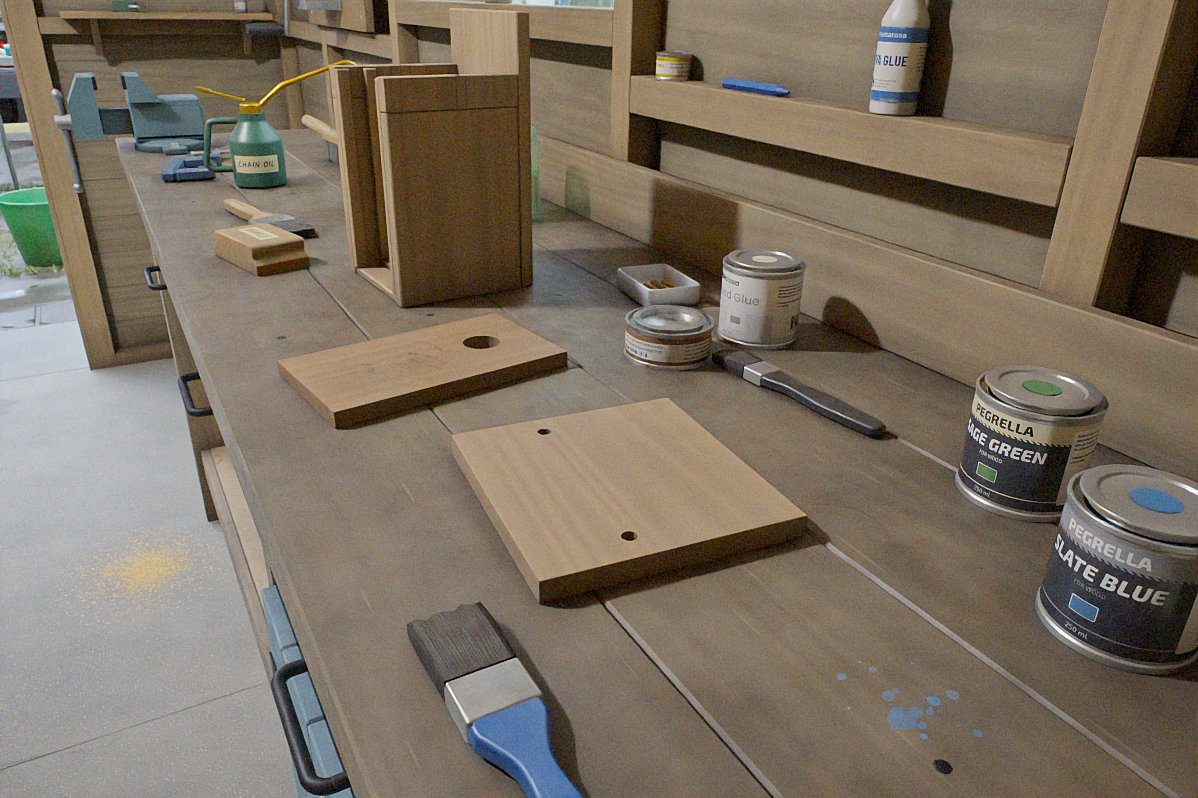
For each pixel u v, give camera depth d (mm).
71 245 2747
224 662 1665
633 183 1092
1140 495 413
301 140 1792
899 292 751
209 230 1114
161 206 1229
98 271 2853
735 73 982
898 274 749
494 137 845
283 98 2935
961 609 448
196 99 1637
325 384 654
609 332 807
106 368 2929
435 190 831
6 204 3813
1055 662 414
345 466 569
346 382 658
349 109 882
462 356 710
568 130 1349
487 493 514
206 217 1176
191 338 790
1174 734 374
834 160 877
